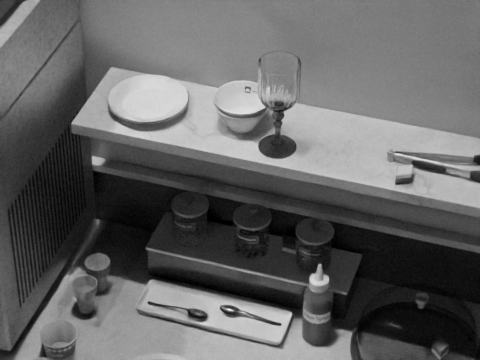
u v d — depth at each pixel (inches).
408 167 105.40
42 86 108.20
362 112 112.08
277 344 114.94
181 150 109.12
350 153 108.28
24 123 106.26
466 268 117.28
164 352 114.56
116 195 125.10
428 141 109.53
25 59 104.09
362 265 120.77
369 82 110.14
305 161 107.46
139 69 116.70
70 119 115.22
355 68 109.77
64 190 117.04
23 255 111.26
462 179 105.84
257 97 110.97
